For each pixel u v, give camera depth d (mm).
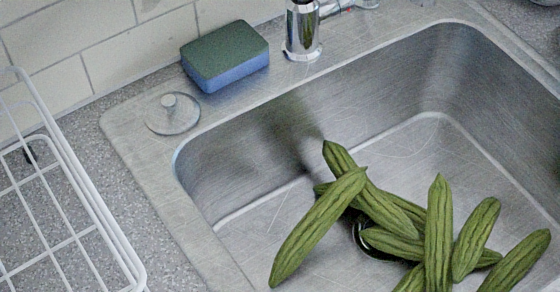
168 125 721
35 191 688
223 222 873
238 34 758
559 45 799
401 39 814
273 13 820
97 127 731
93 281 638
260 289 829
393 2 842
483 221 811
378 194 822
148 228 668
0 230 664
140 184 690
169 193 686
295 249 814
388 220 808
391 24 820
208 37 755
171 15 724
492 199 861
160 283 639
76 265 646
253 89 759
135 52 736
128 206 680
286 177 892
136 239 662
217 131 743
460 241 789
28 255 650
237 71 751
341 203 811
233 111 742
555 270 852
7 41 617
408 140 949
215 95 753
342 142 910
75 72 704
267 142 812
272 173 867
